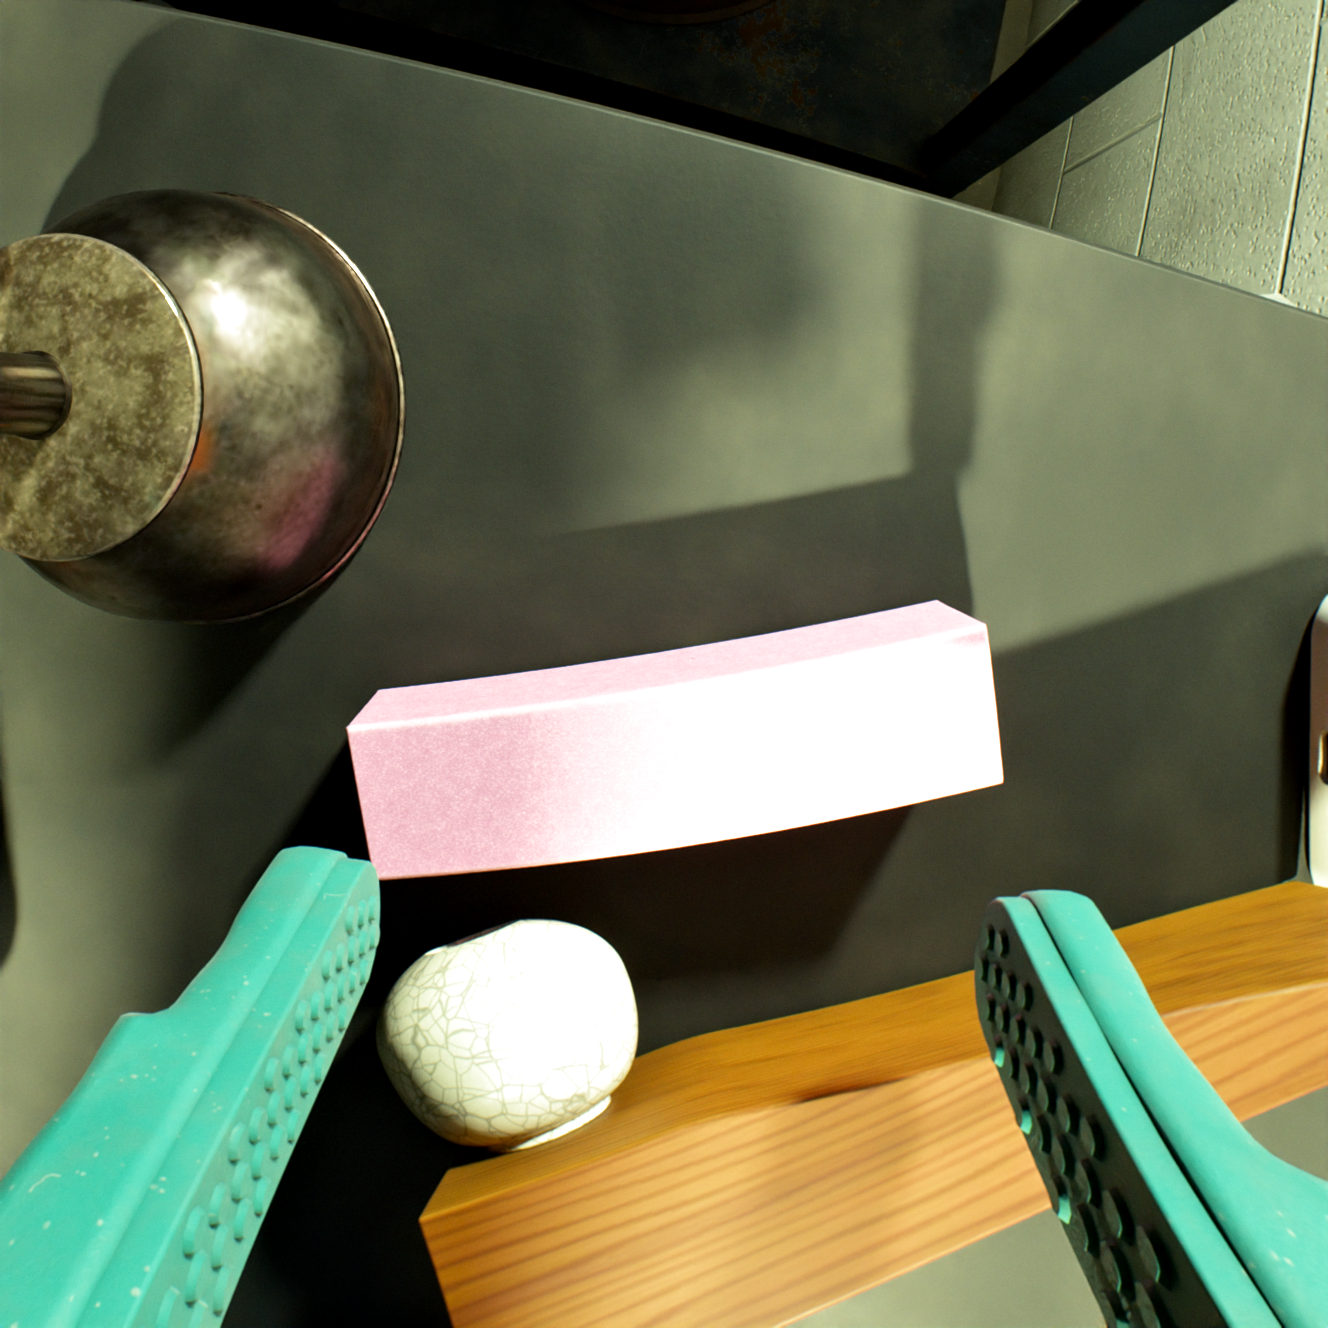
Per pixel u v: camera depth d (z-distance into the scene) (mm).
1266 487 164
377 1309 163
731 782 145
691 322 180
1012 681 166
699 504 176
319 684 180
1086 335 172
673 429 178
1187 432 167
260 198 191
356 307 172
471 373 183
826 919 164
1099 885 159
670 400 179
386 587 180
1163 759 161
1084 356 171
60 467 129
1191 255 637
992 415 172
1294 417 165
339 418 158
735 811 145
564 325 182
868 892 164
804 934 164
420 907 173
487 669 177
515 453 181
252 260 158
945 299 176
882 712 144
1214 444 166
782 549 174
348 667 179
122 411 130
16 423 120
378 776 151
